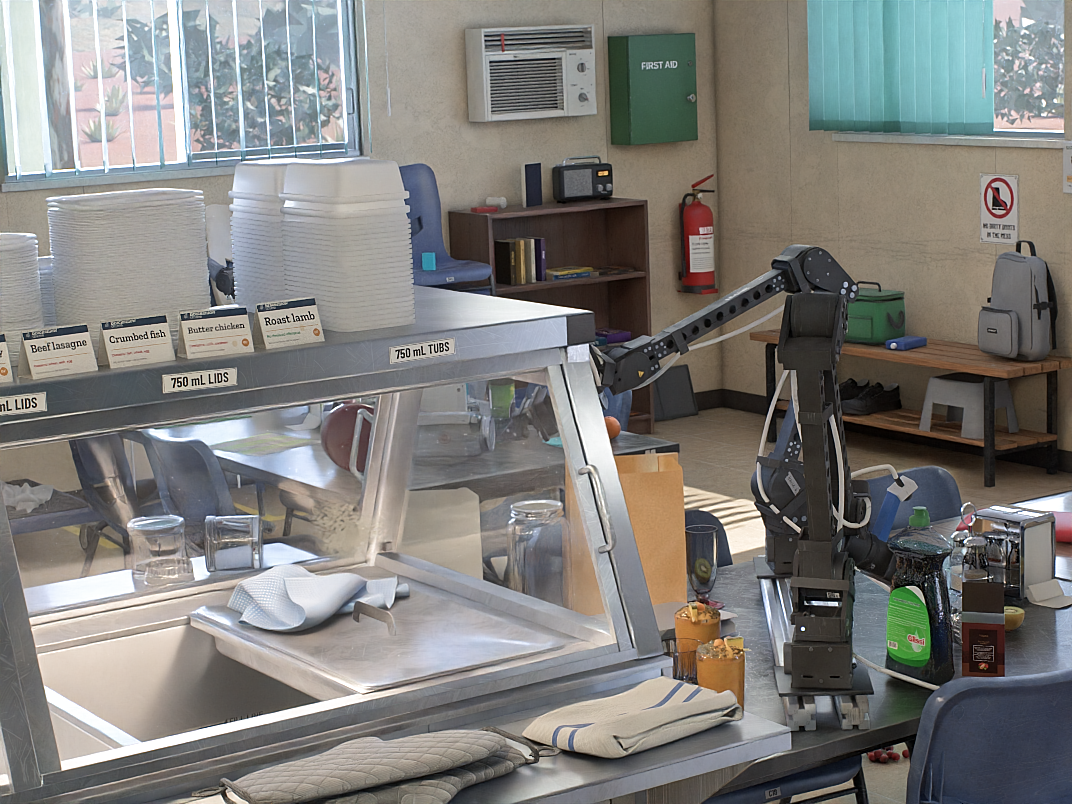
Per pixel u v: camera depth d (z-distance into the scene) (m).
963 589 3.448
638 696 2.867
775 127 9.612
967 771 3.234
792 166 9.553
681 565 3.901
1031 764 3.270
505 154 9.335
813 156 9.434
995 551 3.906
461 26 9.141
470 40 9.123
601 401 3.750
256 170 3.156
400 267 2.992
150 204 2.823
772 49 9.564
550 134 9.451
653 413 9.551
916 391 9.095
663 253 9.864
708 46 9.868
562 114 9.316
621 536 3.051
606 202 9.341
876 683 3.450
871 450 9.032
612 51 9.539
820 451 3.226
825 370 3.282
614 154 9.650
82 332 2.707
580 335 3.070
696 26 9.818
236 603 3.308
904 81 8.745
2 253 2.743
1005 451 8.287
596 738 2.678
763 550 7.433
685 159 9.871
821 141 9.380
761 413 9.929
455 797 2.584
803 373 3.175
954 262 8.823
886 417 8.881
